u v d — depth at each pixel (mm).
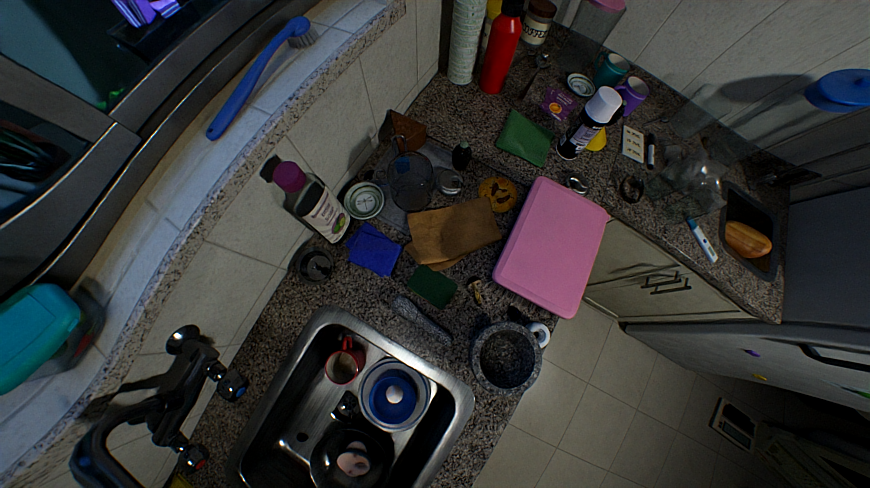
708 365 1011
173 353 341
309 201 462
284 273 558
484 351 494
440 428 519
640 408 1247
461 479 463
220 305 413
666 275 730
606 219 494
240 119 323
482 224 570
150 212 289
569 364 1317
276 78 341
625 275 895
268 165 367
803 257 595
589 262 472
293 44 360
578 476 1164
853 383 581
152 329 296
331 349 665
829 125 533
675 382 1276
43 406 227
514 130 652
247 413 488
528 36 715
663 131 679
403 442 623
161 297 279
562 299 454
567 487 1151
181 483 434
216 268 368
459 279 563
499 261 472
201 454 311
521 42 753
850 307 501
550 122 670
